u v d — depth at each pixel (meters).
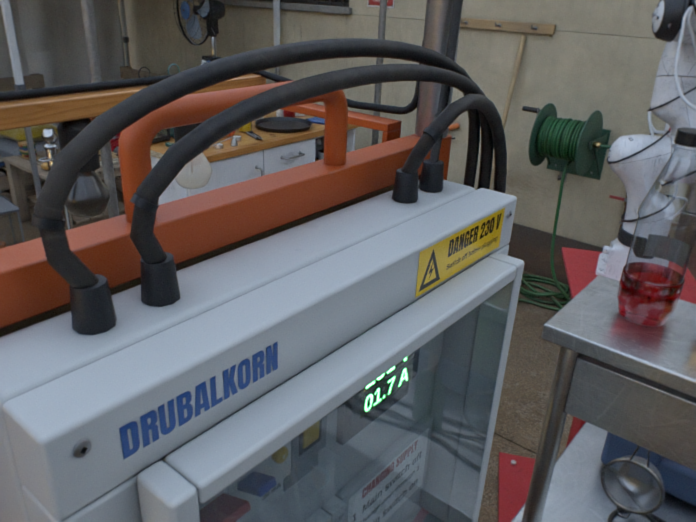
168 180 0.304
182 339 0.305
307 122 3.253
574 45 3.190
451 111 0.472
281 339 0.333
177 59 5.349
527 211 3.642
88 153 0.278
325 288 0.360
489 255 0.512
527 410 2.529
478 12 3.470
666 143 1.481
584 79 3.209
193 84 0.309
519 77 3.430
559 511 0.893
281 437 0.307
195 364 0.288
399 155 0.537
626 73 3.070
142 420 0.272
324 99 0.453
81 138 0.277
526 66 3.386
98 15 5.367
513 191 3.662
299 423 0.316
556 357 2.897
